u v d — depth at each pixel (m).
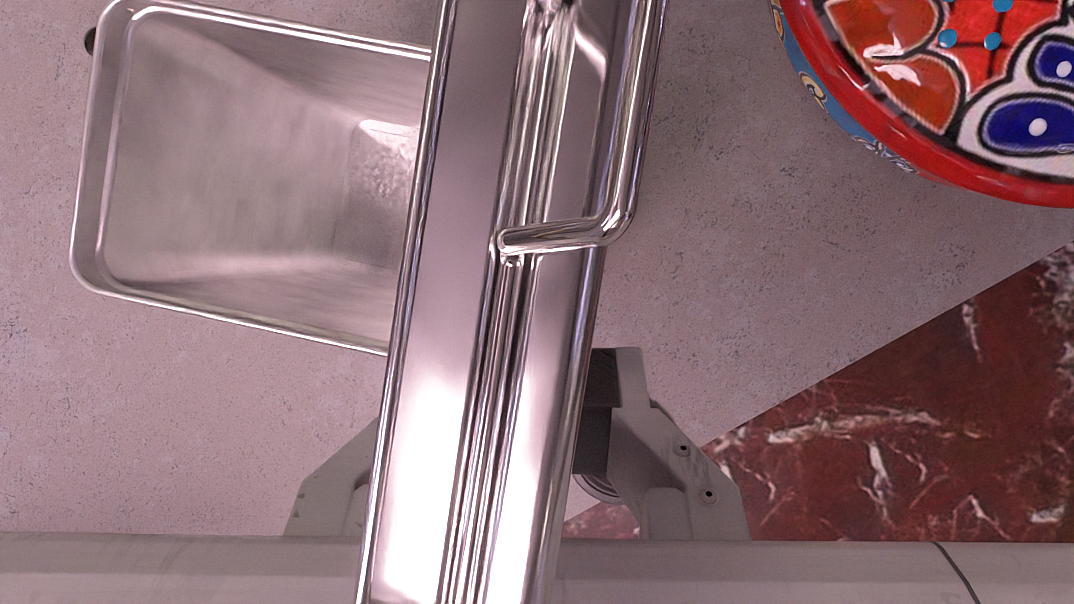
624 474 0.118
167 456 0.386
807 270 0.349
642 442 0.109
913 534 0.358
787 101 0.343
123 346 0.382
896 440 0.355
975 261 0.342
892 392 0.352
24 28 0.369
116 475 0.389
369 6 0.354
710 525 0.096
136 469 0.388
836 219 0.346
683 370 0.359
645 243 0.354
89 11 0.366
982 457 0.352
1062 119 0.252
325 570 0.082
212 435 0.382
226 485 0.384
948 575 0.082
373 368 0.372
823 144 0.343
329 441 0.377
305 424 0.377
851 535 0.361
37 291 0.383
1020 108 0.253
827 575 0.082
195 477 0.385
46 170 0.376
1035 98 0.251
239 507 0.385
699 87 0.345
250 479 0.383
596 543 0.086
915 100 0.260
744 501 0.364
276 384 0.377
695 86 0.345
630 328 0.359
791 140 0.344
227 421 0.381
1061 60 0.246
